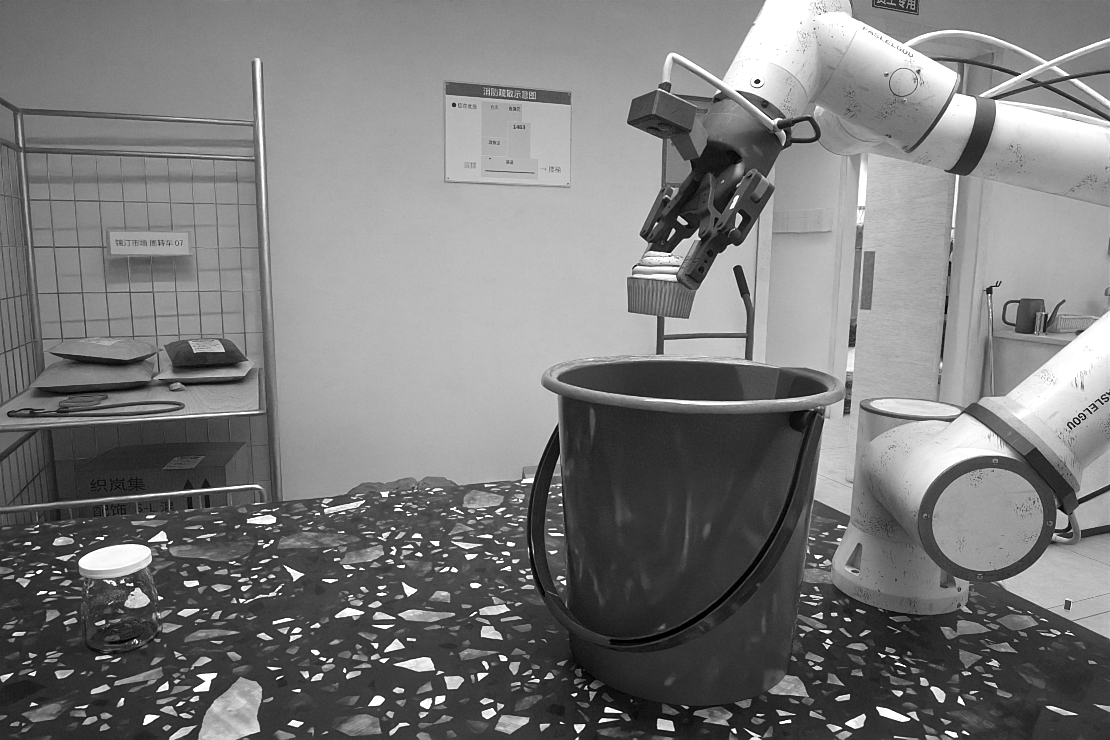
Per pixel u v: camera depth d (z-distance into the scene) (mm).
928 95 638
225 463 1898
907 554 787
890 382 3692
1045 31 3187
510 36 2394
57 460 2060
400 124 2320
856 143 747
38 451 2110
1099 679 654
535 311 2571
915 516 649
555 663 684
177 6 2058
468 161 2406
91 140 2037
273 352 1518
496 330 2533
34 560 887
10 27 1928
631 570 609
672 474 578
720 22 2642
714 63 2659
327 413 2381
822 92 666
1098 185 734
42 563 879
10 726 571
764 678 634
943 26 2988
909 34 2921
